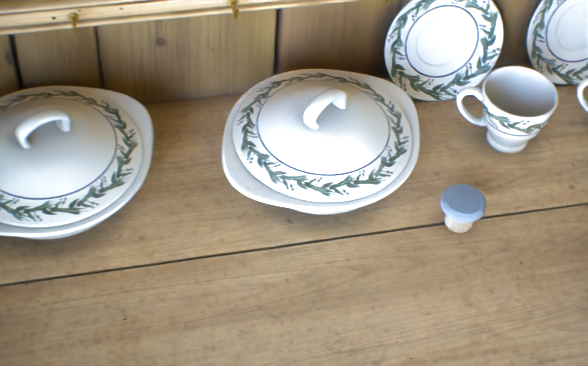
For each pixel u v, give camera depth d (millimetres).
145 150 1069
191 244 1074
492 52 1233
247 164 1059
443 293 1050
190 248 1070
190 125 1190
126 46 1138
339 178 1044
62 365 968
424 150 1185
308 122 1057
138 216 1095
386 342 1007
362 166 1053
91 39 1120
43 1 868
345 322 1020
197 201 1114
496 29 1218
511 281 1066
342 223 1105
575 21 1248
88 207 1006
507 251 1092
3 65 1120
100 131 1053
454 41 1224
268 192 1040
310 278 1053
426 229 1106
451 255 1084
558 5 1227
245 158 1063
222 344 994
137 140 1071
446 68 1238
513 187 1155
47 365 967
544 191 1153
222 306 1024
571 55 1270
